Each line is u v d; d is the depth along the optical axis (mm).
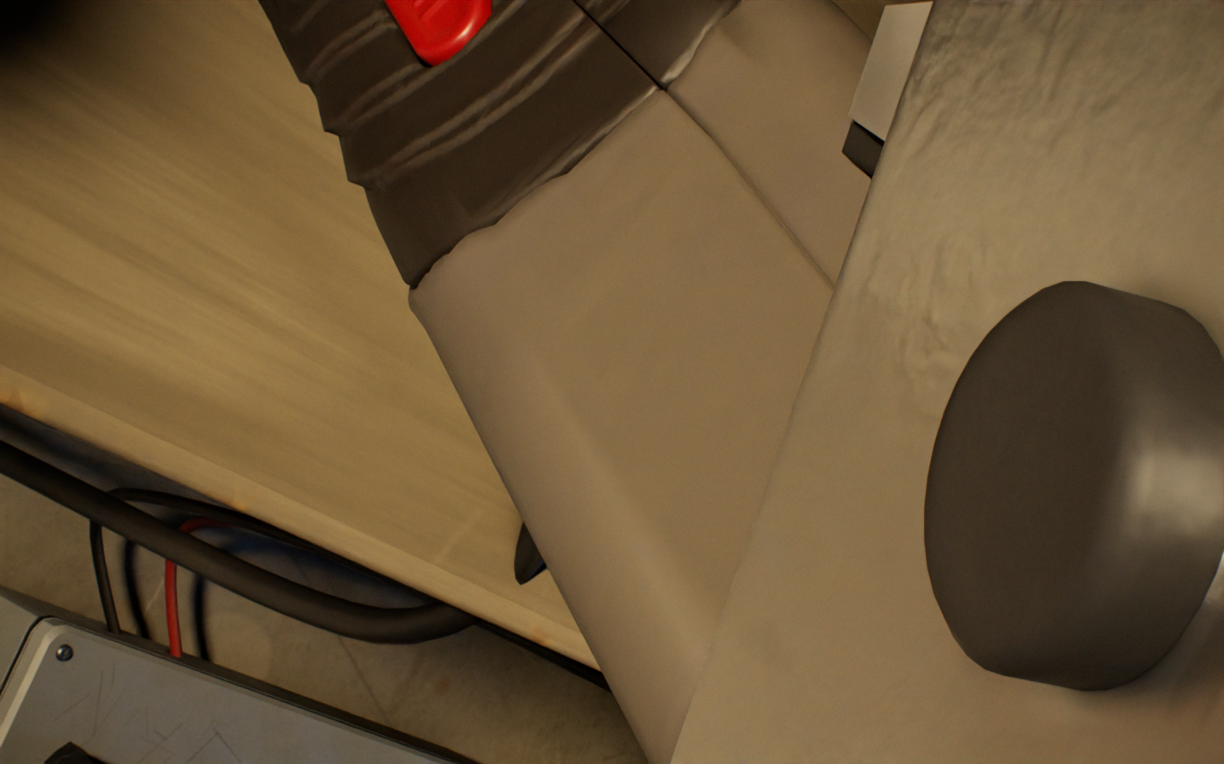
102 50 245
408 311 289
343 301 281
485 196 126
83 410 255
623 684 103
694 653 98
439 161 131
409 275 132
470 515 308
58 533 631
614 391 110
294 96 266
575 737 828
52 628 588
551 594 325
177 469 268
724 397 105
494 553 313
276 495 280
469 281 123
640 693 101
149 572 659
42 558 629
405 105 137
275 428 277
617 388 110
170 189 256
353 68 145
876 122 104
